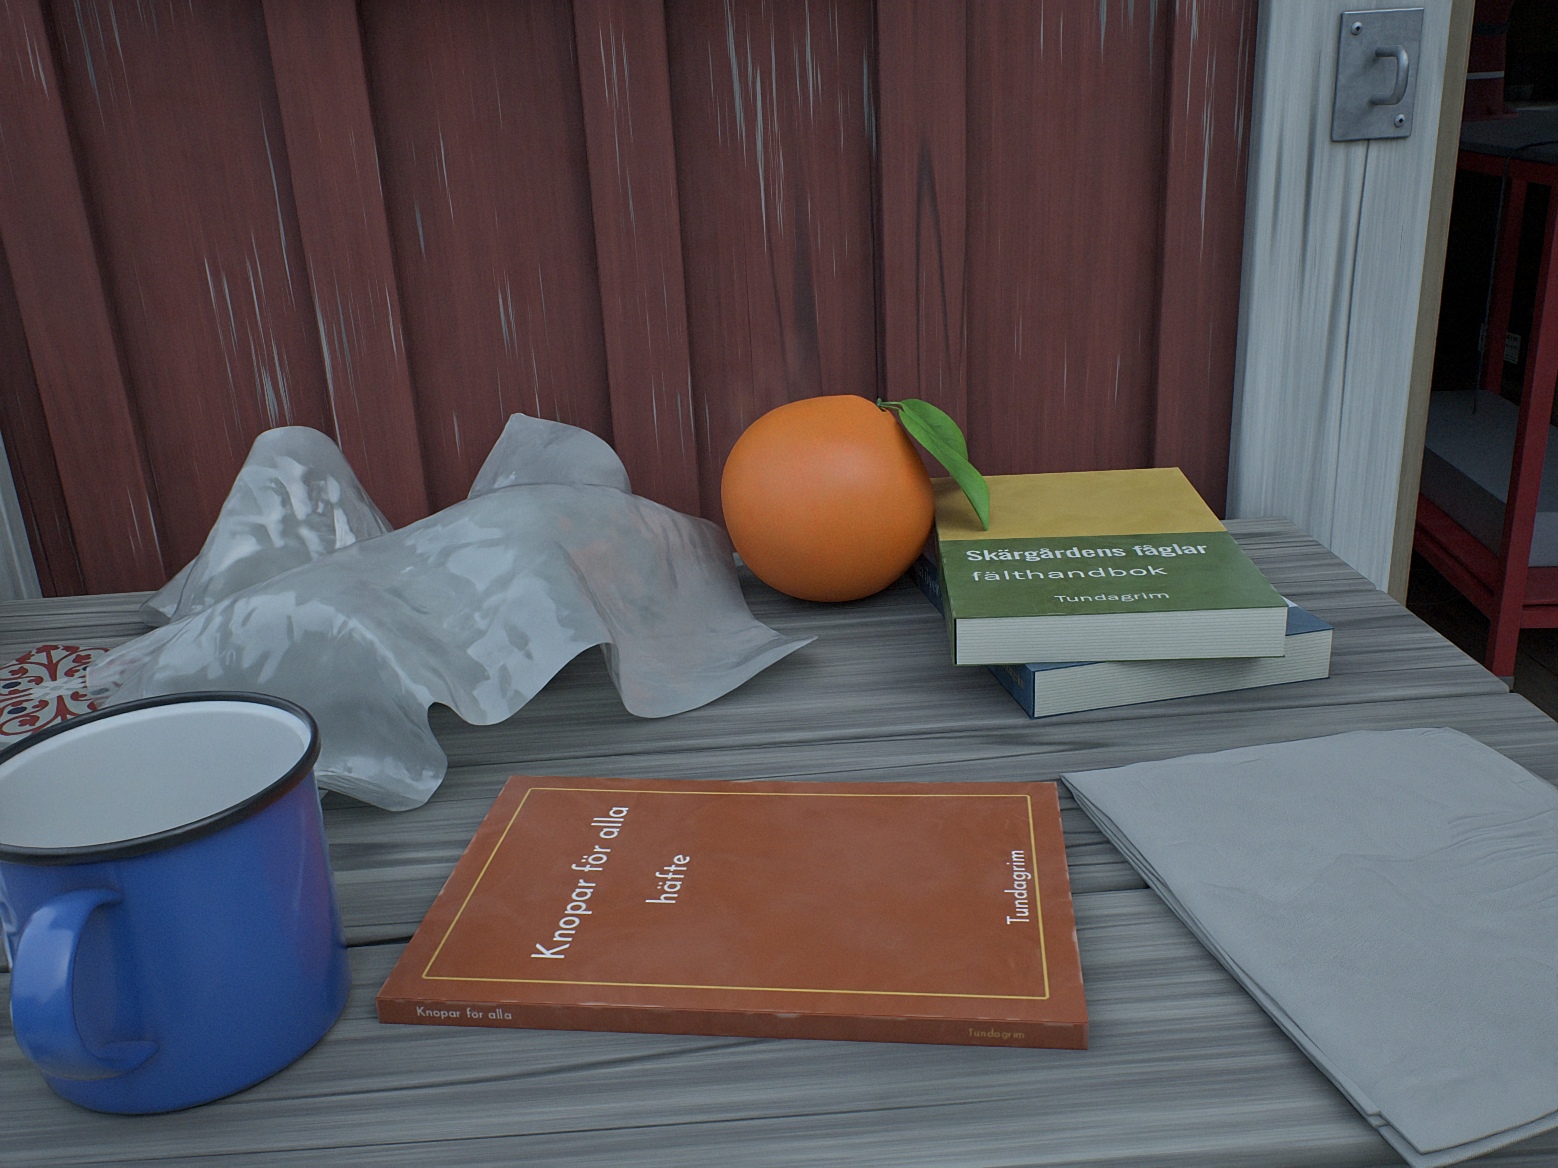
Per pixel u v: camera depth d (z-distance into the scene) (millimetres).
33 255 702
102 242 715
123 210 710
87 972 334
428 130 704
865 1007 364
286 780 346
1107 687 537
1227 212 725
